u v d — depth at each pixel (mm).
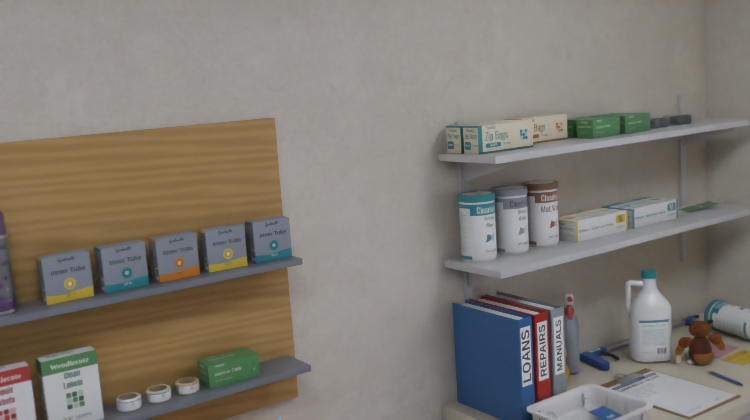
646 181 2908
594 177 2753
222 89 1978
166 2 1883
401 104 2280
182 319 1951
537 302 2382
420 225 2353
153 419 1931
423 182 2347
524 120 2335
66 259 1712
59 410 1728
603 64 2731
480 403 2380
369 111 2222
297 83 2091
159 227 1900
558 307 2319
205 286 1977
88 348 1770
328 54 2135
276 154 2054
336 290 2211
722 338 2857
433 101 2342
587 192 2739
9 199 1713
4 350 1732
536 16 2541
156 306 1912
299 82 2094
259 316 2066
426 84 2323
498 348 2285
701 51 3024
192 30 1924
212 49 1955
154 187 1885
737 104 2965
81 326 1818
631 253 2895
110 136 1819
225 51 1974
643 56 2842
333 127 2162
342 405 2253
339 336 2229
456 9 2361
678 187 3015
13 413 1676
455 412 2405
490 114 2468
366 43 2198
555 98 2618
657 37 2876
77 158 1783
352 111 2192
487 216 2321
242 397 2058
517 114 2530
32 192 1737
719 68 3000
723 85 2997
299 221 2128
